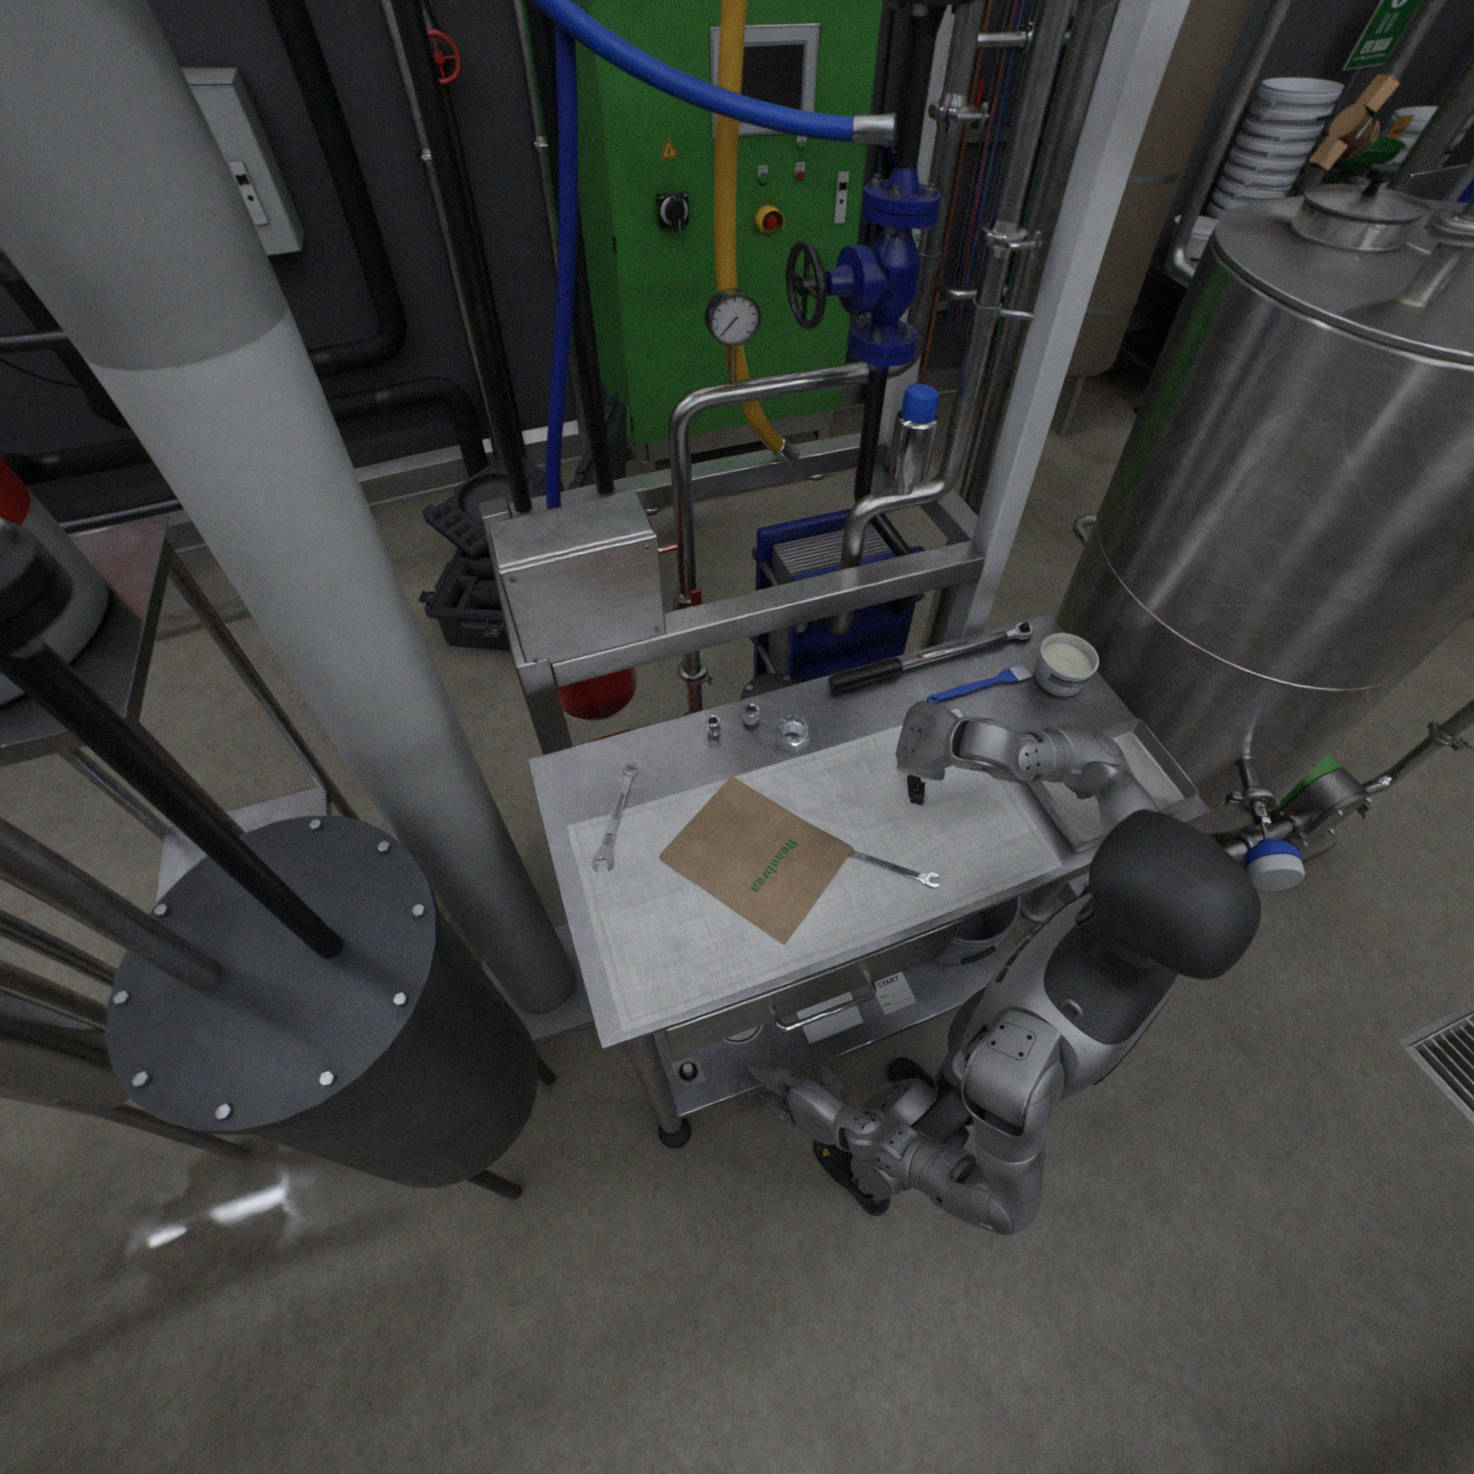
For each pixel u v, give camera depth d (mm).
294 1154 1541
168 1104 702
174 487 636
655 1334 1364
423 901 850
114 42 440
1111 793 876
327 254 2331
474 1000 975
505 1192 1422
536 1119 1608
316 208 2230
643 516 1029
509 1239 1458
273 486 643
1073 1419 1293
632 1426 1279
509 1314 1378
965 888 1005
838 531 1536
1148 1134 1592
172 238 495
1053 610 2653
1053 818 1068
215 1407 1294
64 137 441
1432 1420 1317
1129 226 2637
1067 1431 1283
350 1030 755
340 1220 1467
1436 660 2540
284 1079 721
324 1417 1283
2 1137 1553
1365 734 2320
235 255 535
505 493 2675
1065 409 3557
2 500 808
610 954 942
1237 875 560
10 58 416
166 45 477
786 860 1025
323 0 1918
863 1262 1444
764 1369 1332
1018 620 2616
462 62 2099
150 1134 1556
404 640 866
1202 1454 1272
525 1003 1680
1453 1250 1465
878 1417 1291
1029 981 712
